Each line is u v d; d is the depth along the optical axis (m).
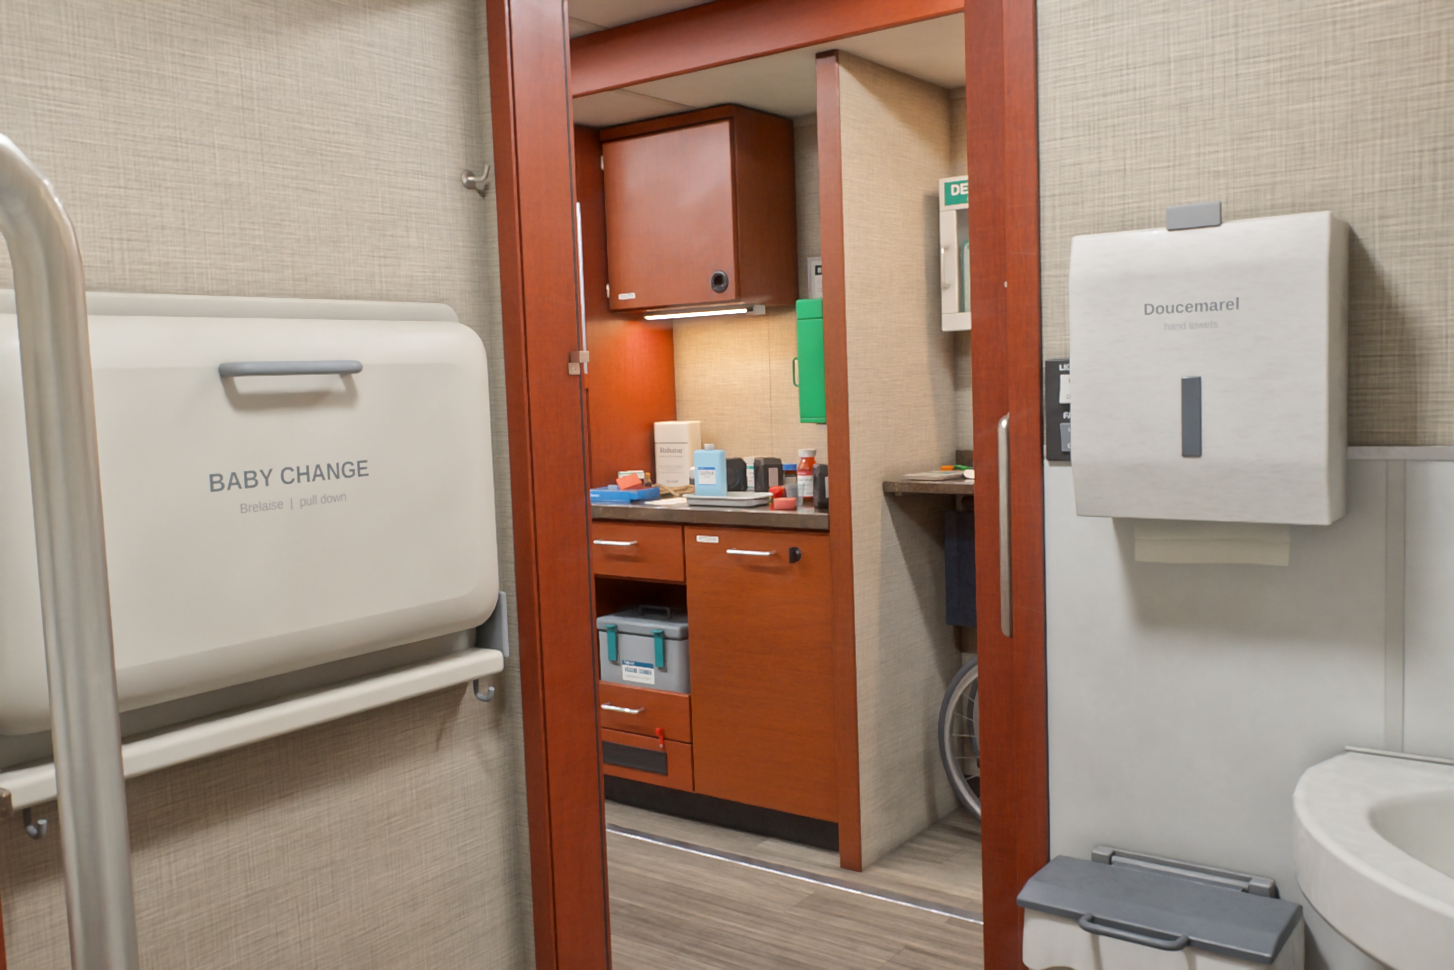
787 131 3.751
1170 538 1.500
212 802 1.826
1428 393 1.376
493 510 2.103
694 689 3.452
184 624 1.658
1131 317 1.438
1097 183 1.572
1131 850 1.622
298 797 1.942
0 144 0.592
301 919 1.951
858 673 3.135
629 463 3.960
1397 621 1.412
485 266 2.229
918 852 3.278
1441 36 1.339
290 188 1.909
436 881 2.168
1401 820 1.301
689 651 3.451
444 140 2.148
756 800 3.358
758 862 3.246
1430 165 1.355
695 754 3.471
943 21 2.789
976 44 1.792
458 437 2.031
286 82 1.900
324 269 1.961
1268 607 1.494
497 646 2.181
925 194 3.368
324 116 1.955
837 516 3.105
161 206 1.745
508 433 2.225
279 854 1.918
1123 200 1.555
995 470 1.833
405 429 1.945
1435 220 1.357
